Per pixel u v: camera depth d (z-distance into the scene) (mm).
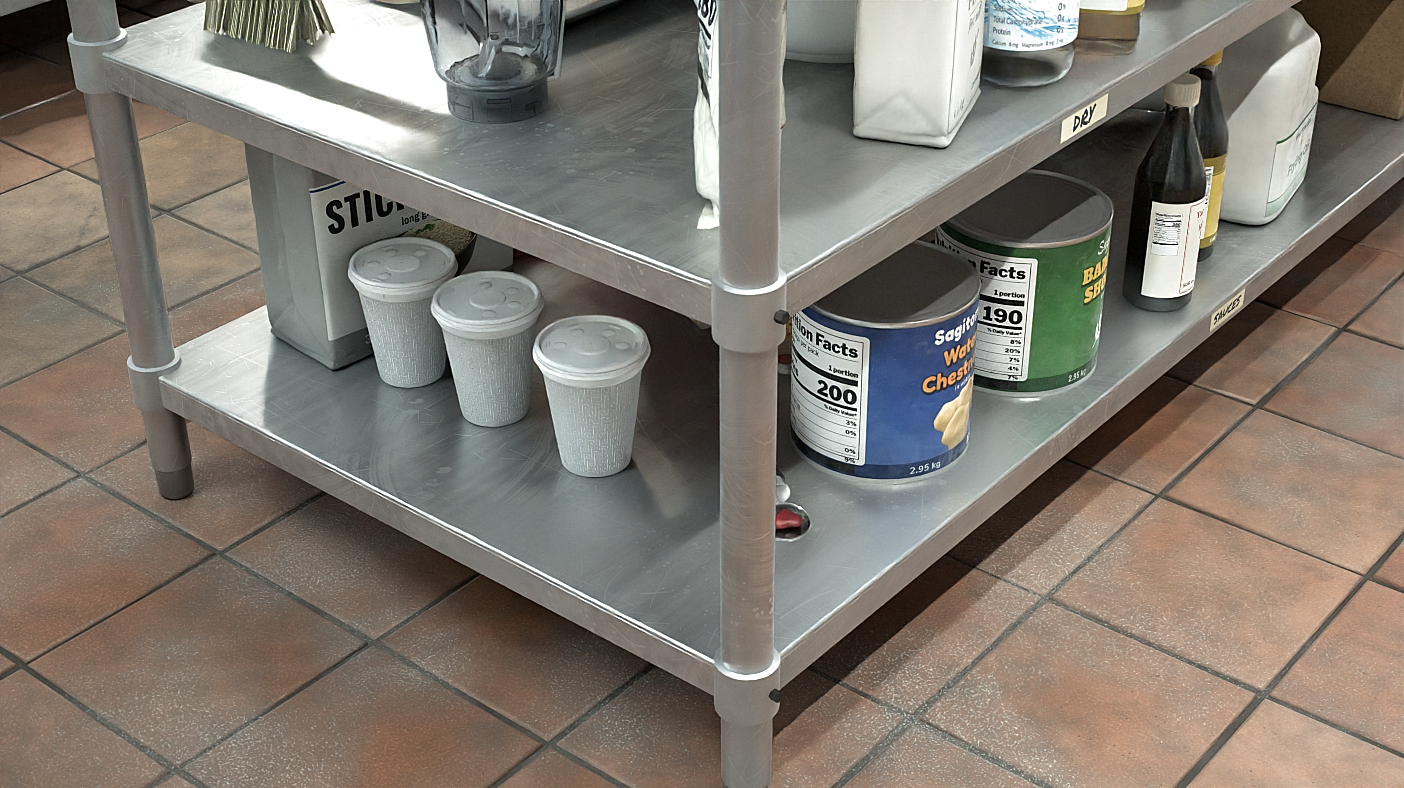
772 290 1237
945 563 1759
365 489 1627
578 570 1517
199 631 1682
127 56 1605
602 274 1325
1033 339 1704
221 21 1649
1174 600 1711
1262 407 1989
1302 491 1854
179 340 2118
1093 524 1811
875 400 1576
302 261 1734
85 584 1742
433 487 1617
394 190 1435
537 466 1643
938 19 1382
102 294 2210
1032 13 1490
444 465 1646
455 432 1690
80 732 1571
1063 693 1605
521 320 1635
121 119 1654
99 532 1810
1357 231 2326
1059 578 1741
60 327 2145
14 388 2034
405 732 1568
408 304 1696
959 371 1592
